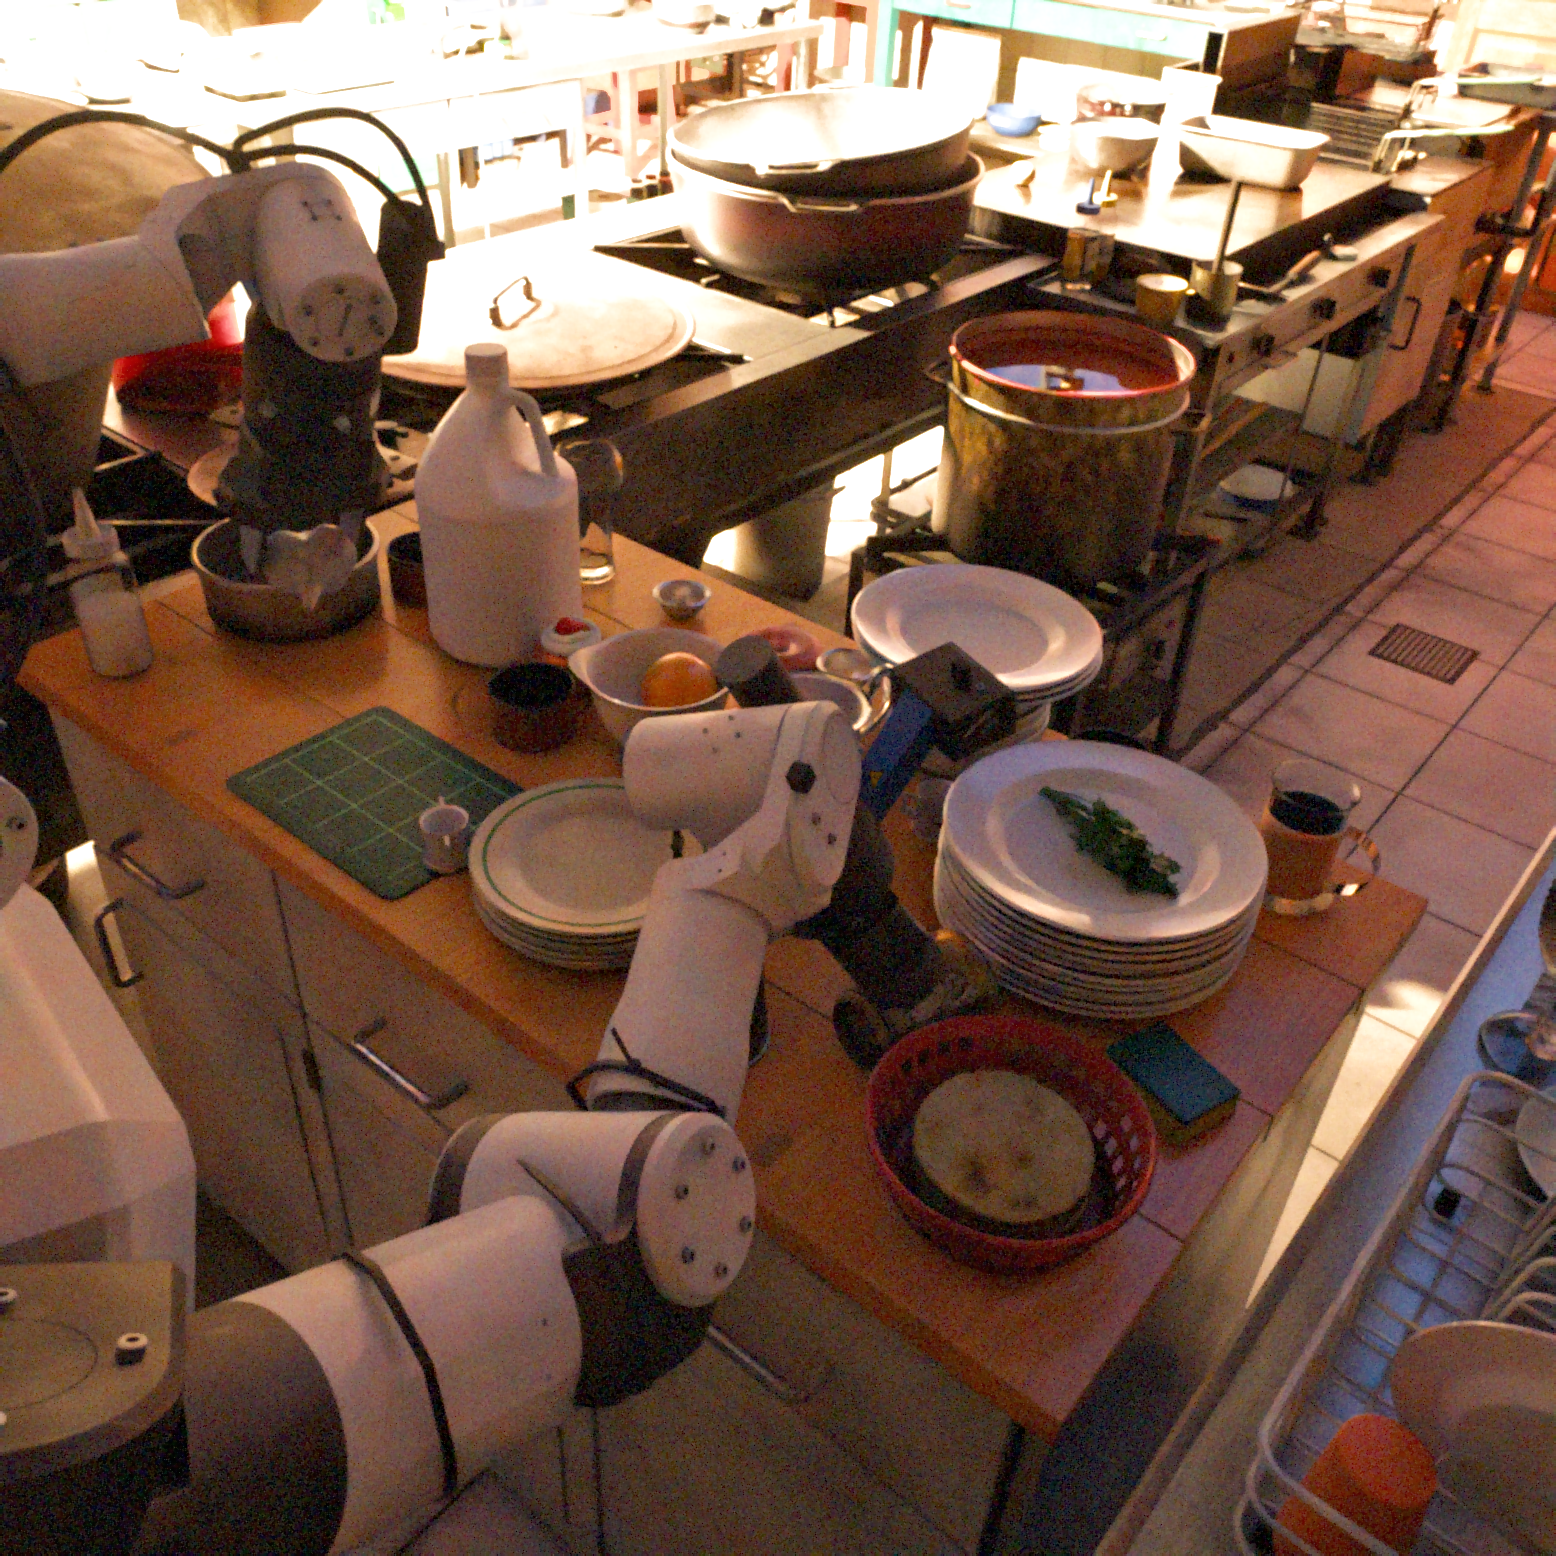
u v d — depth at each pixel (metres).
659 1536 1.341
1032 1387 0.838
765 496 2.446
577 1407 0.562
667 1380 1.174
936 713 0.818
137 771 1.362
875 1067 0.953
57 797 1.595
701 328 2.445
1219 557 3.334
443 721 1.365
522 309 2.230
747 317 2.502
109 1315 0.417
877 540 2.606
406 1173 1.359
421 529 1.385
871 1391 0.971
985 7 6.132
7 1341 0.396
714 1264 0.592
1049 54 6.779
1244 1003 1.104
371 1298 0.485
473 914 1.146
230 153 0.872
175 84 3.543
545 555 1.377
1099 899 1.067
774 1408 1.077
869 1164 0.963
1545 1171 0.969
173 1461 0.410
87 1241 0.477
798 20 4.777
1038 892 1.052
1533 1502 0.705
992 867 1.070
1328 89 3.907
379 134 3.651
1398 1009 2.381
